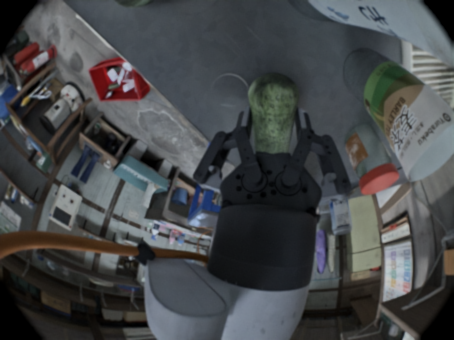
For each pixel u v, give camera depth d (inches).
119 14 2.56
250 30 3.89
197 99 7.08
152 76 5.88
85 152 41.01
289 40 3.94
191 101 7.22
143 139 59.76
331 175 3.76
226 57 5.04
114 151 56.09
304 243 2.51
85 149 39.81
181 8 3.06
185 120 48.57
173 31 3.96
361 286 49.05
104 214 50.89
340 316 44.61
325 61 4.23
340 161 3.89
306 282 2.21
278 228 2.59
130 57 4.76
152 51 4.69
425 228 4.75
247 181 4.11
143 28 3.58
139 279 53.28
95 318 19.24
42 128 25.00
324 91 5.47
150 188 65.75
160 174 63.60
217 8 3.15
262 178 4.28
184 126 51.11
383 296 8.80
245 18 3.46
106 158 48.56
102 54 23.97
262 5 2.88
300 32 3.51
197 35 4.20
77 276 26.29
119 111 45.53
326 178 4.04
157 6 2.78
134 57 4.80
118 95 35.12
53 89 23.65
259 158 4.71
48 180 27.97
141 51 4.59
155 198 79.67
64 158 36.82
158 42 4.33
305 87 5.60
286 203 3.76
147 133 56.04
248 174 4.13
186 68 5.58
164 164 69.55
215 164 5.31
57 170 32.93
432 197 4.35
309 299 66.77
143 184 73.29
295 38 3.80
